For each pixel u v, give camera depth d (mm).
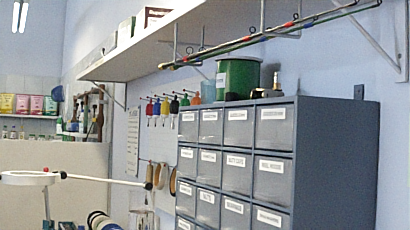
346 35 926
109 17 3106
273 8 947
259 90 994
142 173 2201
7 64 5434
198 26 1141
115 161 2728
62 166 2731
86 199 2775
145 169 2159
